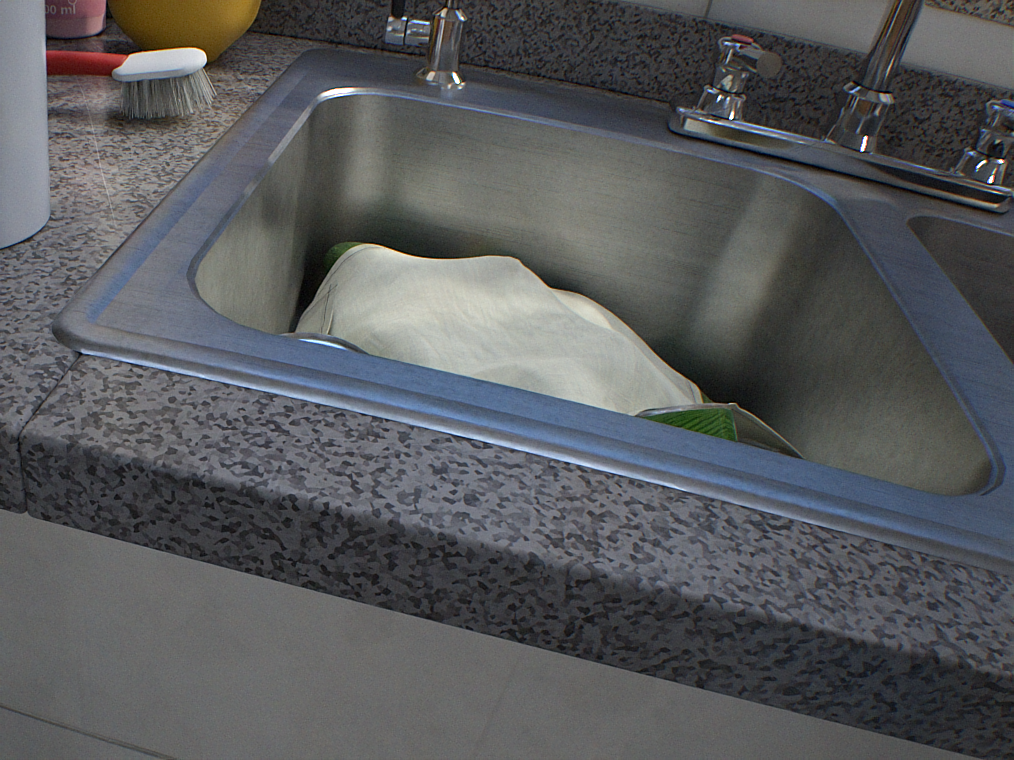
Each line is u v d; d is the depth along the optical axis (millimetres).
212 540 310
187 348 343
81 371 337
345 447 307
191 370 336
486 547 274
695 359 653
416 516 282
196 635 382
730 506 291
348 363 342
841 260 500
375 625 343
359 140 640
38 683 448
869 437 425
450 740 373
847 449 446
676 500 292
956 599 260
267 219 516
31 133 387
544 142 602
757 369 598
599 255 637
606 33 648
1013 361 564
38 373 335
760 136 569
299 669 375
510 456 307
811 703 268
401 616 335
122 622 393
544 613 282
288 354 345
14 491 327
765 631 257
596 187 608
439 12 607
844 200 525
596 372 487
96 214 442
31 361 341
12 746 501
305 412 321
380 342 542
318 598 344
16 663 443
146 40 629
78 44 697
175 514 308
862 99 533
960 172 540
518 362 490
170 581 365
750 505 291
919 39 576
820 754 309
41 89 383
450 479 296
